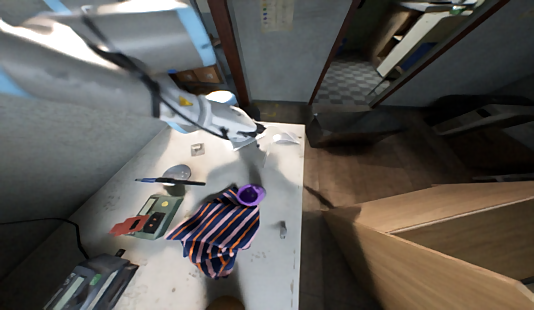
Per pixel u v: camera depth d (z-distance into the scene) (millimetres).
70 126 309
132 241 284
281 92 1605
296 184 347
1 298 238
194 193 347
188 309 218
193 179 374
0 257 256
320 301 647
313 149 1263
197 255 243
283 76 1379
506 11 745
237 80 1336
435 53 987
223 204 305
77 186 339
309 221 873
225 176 375
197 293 229
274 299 219
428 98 1381
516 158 845
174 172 380
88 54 91
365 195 961
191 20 119
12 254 268
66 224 315
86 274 223
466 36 871
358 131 954
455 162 1092
